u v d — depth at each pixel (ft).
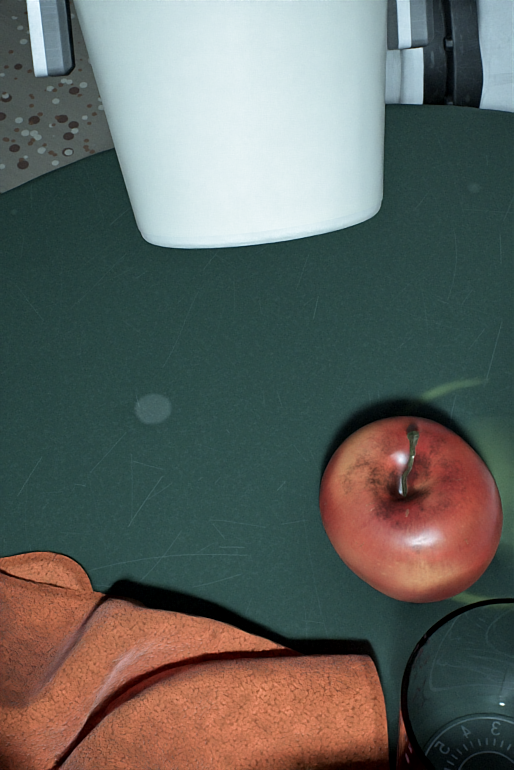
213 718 1.734
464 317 2.132
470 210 2.233
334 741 1.746
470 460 1.808
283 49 1.164
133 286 2.171
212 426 2.045
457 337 2.114
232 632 1.810
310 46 1.171
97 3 1.192
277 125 1.183
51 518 1.975
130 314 2.145
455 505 1.767
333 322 2.131
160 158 1.213
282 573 1.928
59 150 5.450
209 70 1.165
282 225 1.212
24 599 1.888
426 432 1.821
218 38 1.155
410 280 2.168
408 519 1.765
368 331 2.122
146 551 1.948
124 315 2.144
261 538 1.954
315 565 1.933
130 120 1.219
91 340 2.122
